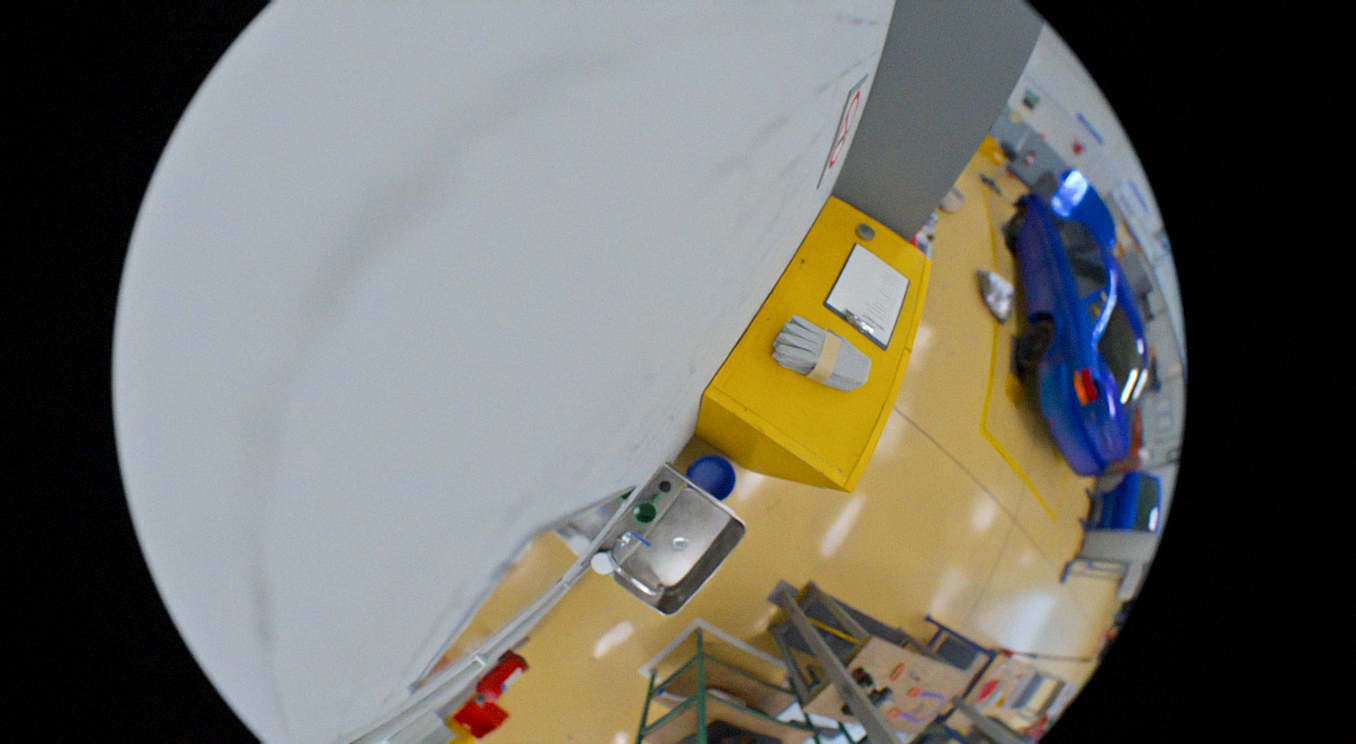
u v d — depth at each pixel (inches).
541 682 57.09
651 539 44.33
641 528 39.53
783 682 49.39
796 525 64.62
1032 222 49.81
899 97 14.09
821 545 61.75
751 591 61.08
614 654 59.40
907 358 24.46
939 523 55.28
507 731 48.45
